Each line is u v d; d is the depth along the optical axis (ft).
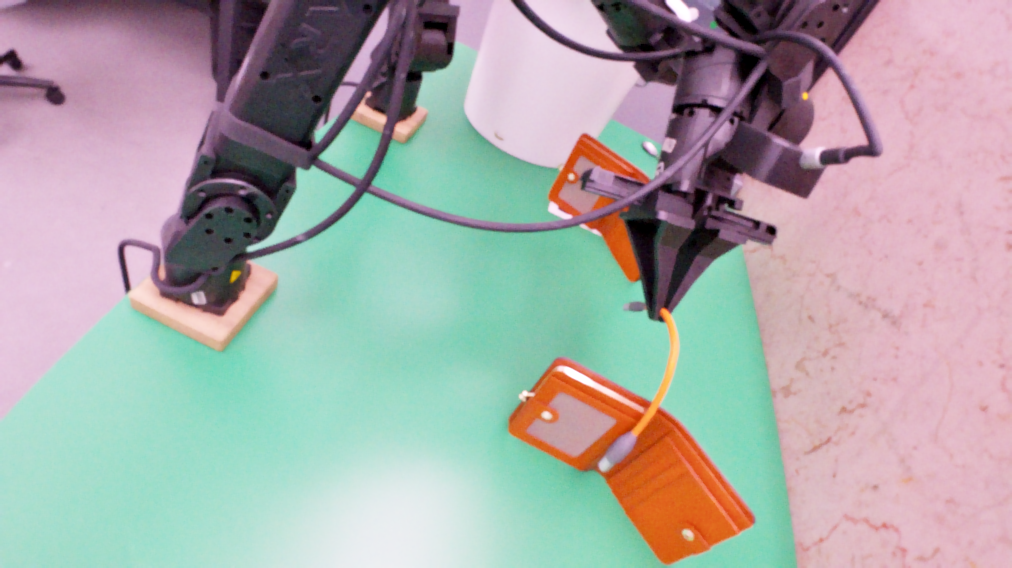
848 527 1.389
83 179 4.478
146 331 1.222
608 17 1.481
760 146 0.922
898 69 2.053
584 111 2.301
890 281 1.659
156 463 1.038
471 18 4.685
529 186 2.359
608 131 3.142
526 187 2.343
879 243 1.786
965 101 1.598
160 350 1.206
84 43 5.777
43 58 5.318
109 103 5.263
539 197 2.328
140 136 5.123
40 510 0.879
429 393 1.425
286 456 1.164
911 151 1.798
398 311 1.577
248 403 1.211
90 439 1.010
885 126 2.008
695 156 1.142
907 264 1.613
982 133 1.477
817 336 1.909
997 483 1.022
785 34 0.969
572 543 1.288
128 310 1.237
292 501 1.104
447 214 1.041
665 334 2.008
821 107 2.588
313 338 1.401
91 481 0.959
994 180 1.372
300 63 0.867
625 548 1.332
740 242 1.175
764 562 1.459
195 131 5.495
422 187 2.044
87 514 0.917
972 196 1.441
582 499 1.385
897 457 1.342
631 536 1.362
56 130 4.718
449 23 1.941
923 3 2.016
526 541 1.247
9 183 4.102
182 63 6.236
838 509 1.455
